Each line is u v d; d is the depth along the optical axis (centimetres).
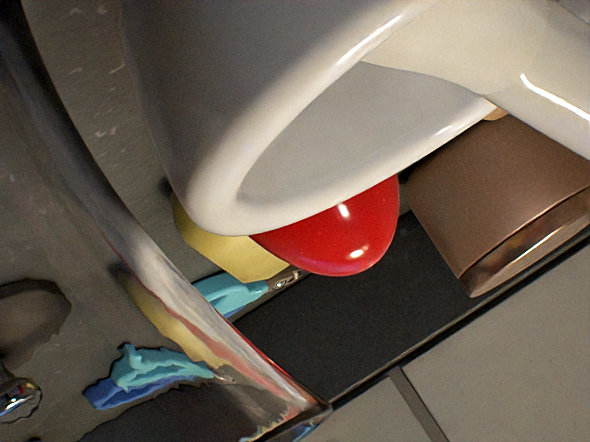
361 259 28.1
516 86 22.0
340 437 63.7
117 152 31.6
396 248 64.5
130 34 19.7
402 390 64.4
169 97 18.8
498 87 22.0
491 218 51.9
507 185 51.7
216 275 50.9
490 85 22.0
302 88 17.1
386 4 16.4
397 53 20.5
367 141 25.0
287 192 23.5
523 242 51.4
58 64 24.9
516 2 21.1
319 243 27.7
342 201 24.7
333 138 24.7
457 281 64.0
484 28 20.8
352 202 27.4
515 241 51.6
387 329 63.6
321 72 16.9
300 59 16.8
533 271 64.5
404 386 64.4
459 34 20.5
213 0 17.6
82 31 24.2
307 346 63.6
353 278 64.2
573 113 22.6
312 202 23.9
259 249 37.1
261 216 22.4
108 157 31.5
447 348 64.4
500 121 52.4
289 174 23.8
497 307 64.8
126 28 19.8
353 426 63.8
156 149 20.3
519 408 63.7
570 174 52.2
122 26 20.1
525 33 21.4
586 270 65.1
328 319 63.8
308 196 23.8
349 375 63.2
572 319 64.6
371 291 64.1
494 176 51.9
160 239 41.5
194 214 20.2
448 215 53.1
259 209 22.3
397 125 25.2
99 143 30.2
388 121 25.2
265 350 63.6
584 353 64.2
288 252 28.2
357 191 24.8
